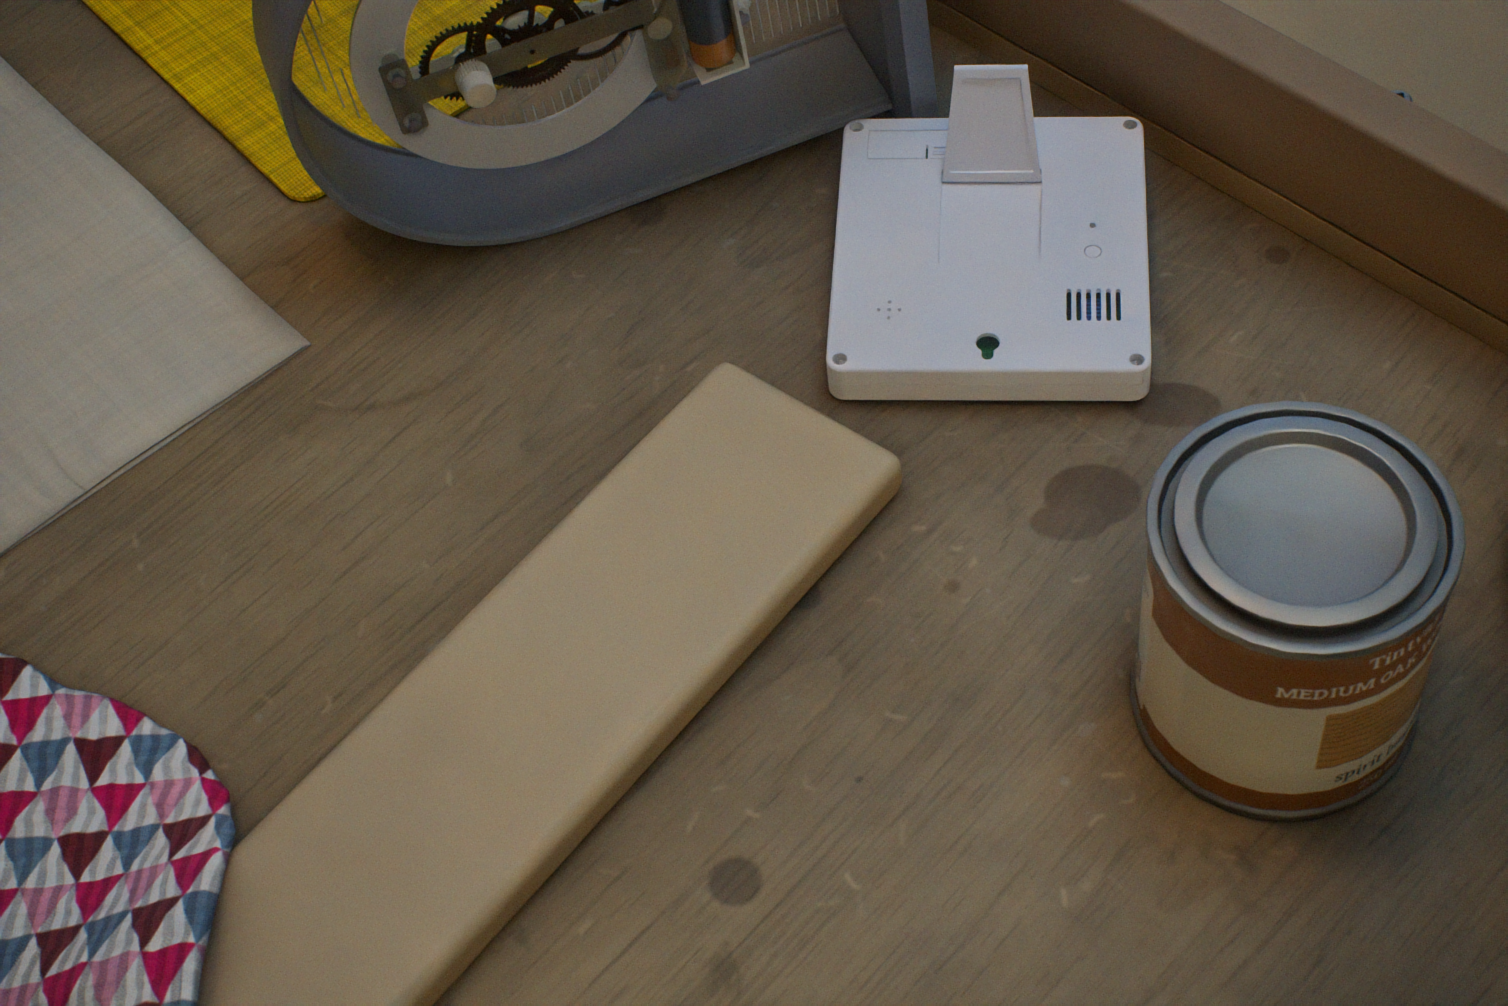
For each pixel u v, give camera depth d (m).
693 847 0.615
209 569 0.682
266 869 0.600
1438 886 0.594
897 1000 0.584
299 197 0.774
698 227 0.757
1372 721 0.577
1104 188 0.731
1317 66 0.703
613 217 0.762
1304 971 0.582
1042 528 0.672
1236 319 0.717
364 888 0.595
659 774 0.629
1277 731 0.575
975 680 0.641
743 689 0.644
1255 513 0.572
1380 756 0.597
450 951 0.584
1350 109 0.690
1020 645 0.648
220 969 0.584
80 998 0.579
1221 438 0.583
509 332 0.733
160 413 0.719
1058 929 0.593
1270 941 0.587
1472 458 0.678
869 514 0.670
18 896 0.613
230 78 0.813
